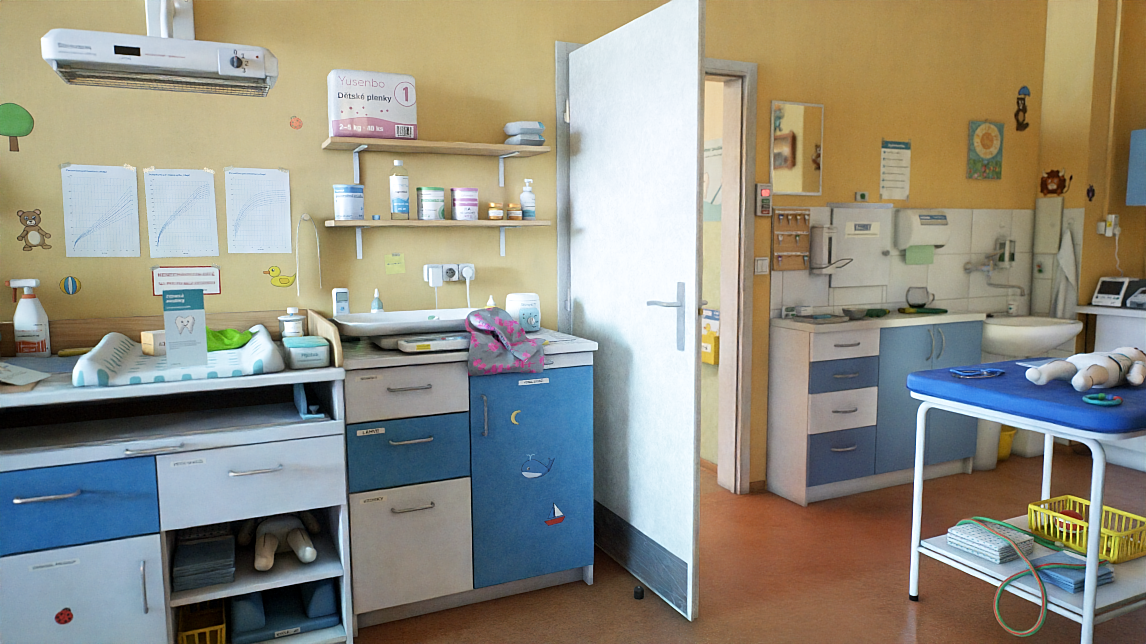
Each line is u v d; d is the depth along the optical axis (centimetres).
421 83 291.3
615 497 294.9
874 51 385.5
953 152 416.4
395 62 286.5
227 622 234.5
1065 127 431.9
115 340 236.0
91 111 247.4
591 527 275.3
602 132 288.8
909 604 263.3
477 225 282.6
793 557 302.1
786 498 368.8
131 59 205.8
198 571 213.0
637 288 271.0
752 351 371.1
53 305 248.2
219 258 267.6
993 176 429.3
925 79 402.3
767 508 356.1
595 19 319.2
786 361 363.6
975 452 402.2
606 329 294.4
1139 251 450.6
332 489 219.1
